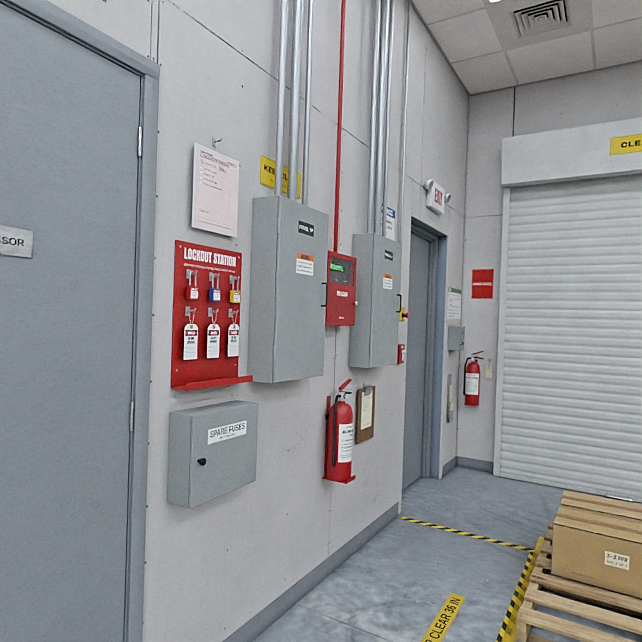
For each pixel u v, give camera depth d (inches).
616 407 157.23
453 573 106.05
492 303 179.68
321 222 86.00
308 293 83.14
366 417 114.90
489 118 180.88
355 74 106.66
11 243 47.34
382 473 126.50
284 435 88.02
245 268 77.29
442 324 169.51
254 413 73.43
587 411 161.50
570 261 165.67
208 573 72.37
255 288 77.76
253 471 73.68
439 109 155.95
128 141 58.32
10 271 47.47
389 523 131.15
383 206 116.16
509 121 177.27
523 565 110.62
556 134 162.14
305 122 86.25
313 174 93.44
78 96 52.80
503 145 170.69
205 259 69.38
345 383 100.65
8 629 48.41
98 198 55.22
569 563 95.82
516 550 117.89
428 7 133.92
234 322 75.11
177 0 63.88
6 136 46.76
